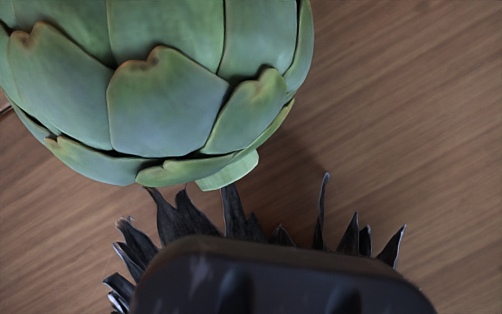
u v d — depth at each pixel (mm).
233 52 262
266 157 357
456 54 332
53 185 377
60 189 377
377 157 349
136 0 251
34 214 383
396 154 347
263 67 272
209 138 273
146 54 256
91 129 267
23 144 374
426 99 339
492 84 333
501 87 333
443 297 361
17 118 371
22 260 390
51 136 289
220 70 265
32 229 385
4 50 271
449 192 348
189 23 254
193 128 266
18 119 371
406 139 345
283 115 294
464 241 353
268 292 147
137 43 255
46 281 391
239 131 274
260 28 265
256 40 265
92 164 279
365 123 346
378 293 147
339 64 341
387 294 147
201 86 261
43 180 377
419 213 353
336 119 347
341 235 361
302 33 284
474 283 357
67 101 263
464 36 330
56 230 383
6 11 266
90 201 376
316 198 358
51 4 254
